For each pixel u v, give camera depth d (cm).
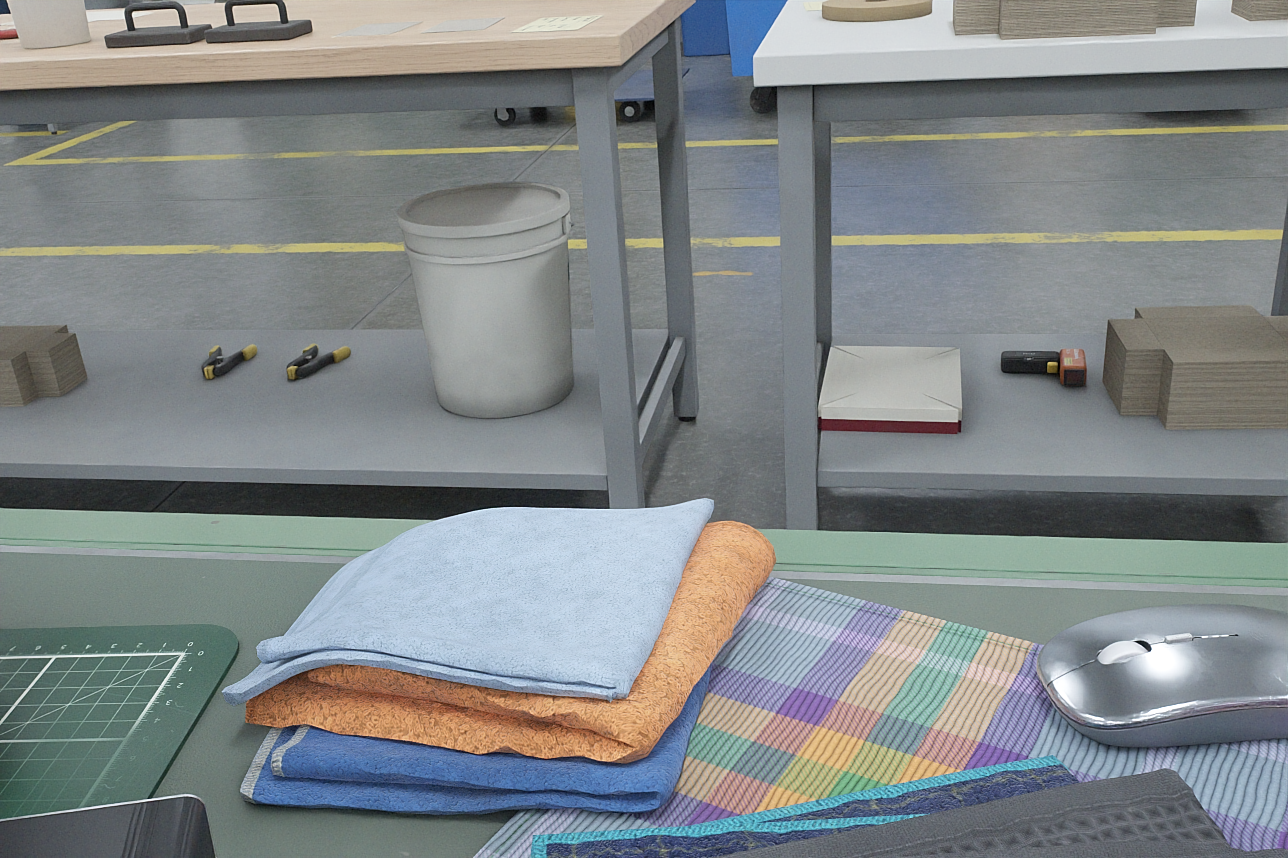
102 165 570.5
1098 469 198.2
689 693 40.0
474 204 229.6
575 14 199.0
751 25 550.4
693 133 551.8
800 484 205.1
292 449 224.7
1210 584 48.2
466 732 39.8
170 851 32.4
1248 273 338.1
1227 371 204.2
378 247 416.4
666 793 37.0
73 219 479.4
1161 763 38.2
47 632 49.2
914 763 38.9
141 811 33.8
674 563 44.8
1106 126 512.2
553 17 196.1
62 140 635.0
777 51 176.7
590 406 233.8
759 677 43.4
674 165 249.6
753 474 248.5
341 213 461.4
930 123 539.3
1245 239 365.2
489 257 216.7
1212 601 46.4
